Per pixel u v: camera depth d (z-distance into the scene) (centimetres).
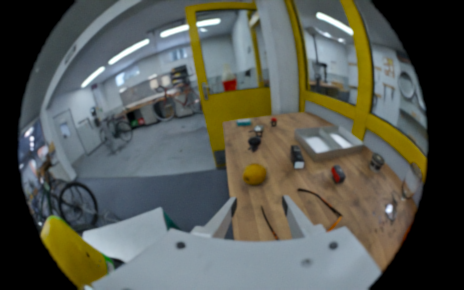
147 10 106.6
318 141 46.4
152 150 251.3
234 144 57.0
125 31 138.5
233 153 50.8
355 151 33.4
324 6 69.8
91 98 325.1
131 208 117.3
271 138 56.4
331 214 19.6
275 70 96.8
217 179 151.1
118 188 150.4
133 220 31.5
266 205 27.9
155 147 262.3
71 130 226.0
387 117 128.3
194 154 210.8
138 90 432.6
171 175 168.9
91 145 334.1
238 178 38.1
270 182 34.2
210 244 6.3
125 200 128.7
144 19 131.5
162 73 413.5
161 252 5.1
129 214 108.8
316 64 173.3
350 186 23.3
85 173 200.6
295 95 102.9
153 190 144.8
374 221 10.2
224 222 11.4
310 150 39.5
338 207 20.2
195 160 194.5
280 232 20.8
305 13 122.8
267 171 38.5
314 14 113.4
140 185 155.1
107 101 433.2
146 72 402.4
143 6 57.2
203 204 120.5
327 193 25.1
